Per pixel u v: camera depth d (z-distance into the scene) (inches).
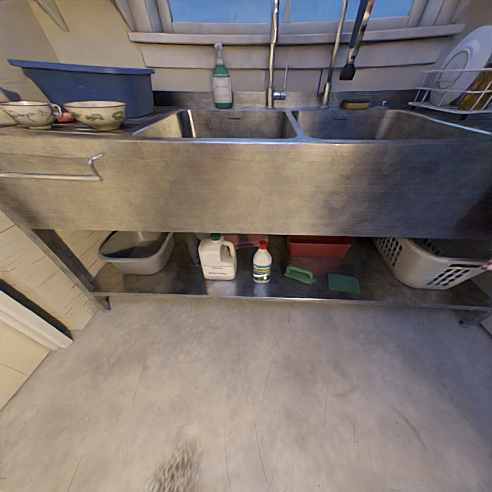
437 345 39.75
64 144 20.98
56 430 31.15
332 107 38.40
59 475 28.09
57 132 23.23
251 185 23.28
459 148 19.82
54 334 36.76
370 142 19.79
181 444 29.47
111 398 33.50
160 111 36.13
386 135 37.23
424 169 21.37
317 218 25.84
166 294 39.21
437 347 39.48
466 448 29.89
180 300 47.08
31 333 34.63
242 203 24.86
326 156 20.64
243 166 21.89
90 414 32.20
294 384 34.59
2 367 32.58
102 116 22.54
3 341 32.37
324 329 41.81
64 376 36.04
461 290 40.06
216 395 33.47
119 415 31.94
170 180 23.25
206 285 40.76
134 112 30.15
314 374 35.71
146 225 27.63
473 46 27.77
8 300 30.37
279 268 44.23
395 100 37.58
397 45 33.69
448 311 45.22
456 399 33.76
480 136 22.37
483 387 35.14
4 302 29.98
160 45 34.61
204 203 25.06
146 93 31.93
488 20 32.58
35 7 33.56
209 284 40.95
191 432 30.32
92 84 26.86
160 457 28.67
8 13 30.82
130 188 24.10
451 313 44.88
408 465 28.42
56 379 35.77
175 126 33.48
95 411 32.42
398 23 35.32
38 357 37.08
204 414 31.74
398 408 32.56
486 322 41.35
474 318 40.27
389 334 41.12
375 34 32.32
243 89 38.12
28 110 21.95
